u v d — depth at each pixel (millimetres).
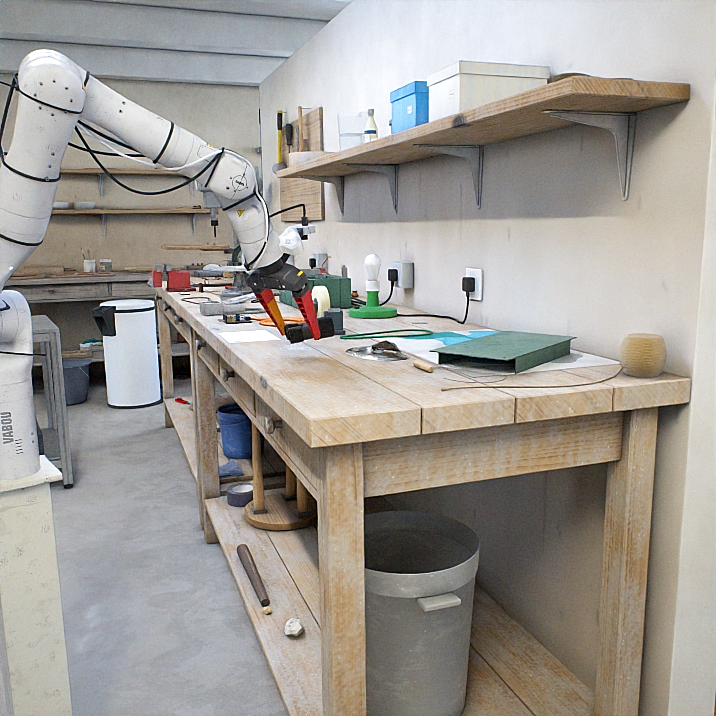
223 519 2463
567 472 1619
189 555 2594
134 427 4277
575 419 1249
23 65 1045
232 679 1879
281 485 2866
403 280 2320
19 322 1245
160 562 2543
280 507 2489
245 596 1947
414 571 1611
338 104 2900
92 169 5367
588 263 1495
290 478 2544
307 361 1457
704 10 1169
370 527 1587
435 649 1361
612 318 1437
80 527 2852
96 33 4308
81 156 5526
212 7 4437
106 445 3929
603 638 1388
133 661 1963
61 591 2349
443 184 2085
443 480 1179
